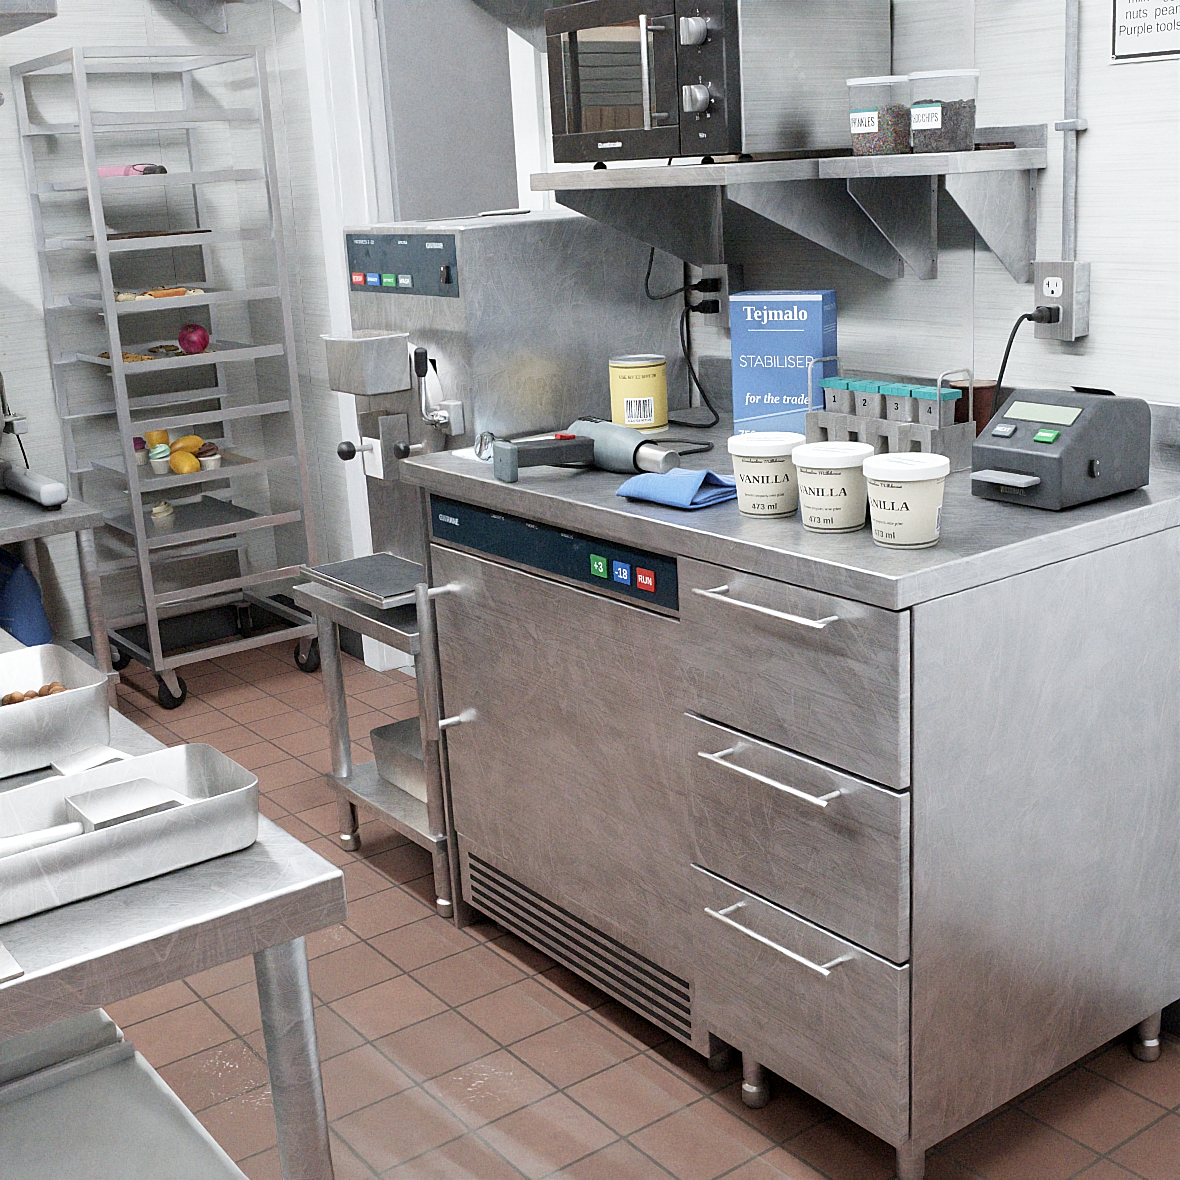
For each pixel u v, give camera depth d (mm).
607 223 2754
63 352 4327
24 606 4054
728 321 2870
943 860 1895
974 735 1886
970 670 1858
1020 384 2412
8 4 853
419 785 3046
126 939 1005
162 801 1171
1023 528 1937
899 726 1805
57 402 4358
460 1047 2504
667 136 2410
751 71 2305
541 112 3275
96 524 3867
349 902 3029
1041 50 2256
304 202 4260
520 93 3303
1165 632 2094
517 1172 2181
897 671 1788
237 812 1116
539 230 2771
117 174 4079
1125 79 2154
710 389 2990
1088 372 2305
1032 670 1931
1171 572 2076
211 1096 2404
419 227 2785
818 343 2473
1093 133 2214
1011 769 1943
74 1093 1354
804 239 2730
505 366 2781
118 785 1151
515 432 2820
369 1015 2615
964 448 2297
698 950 2230
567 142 2622
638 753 2301
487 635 2594
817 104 2394
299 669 4489
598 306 2878
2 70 4152
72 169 4312
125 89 4357
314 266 4288
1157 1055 2349
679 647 2165
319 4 3949
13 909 1031
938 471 1838
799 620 1844
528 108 3291
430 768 2860
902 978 1896
